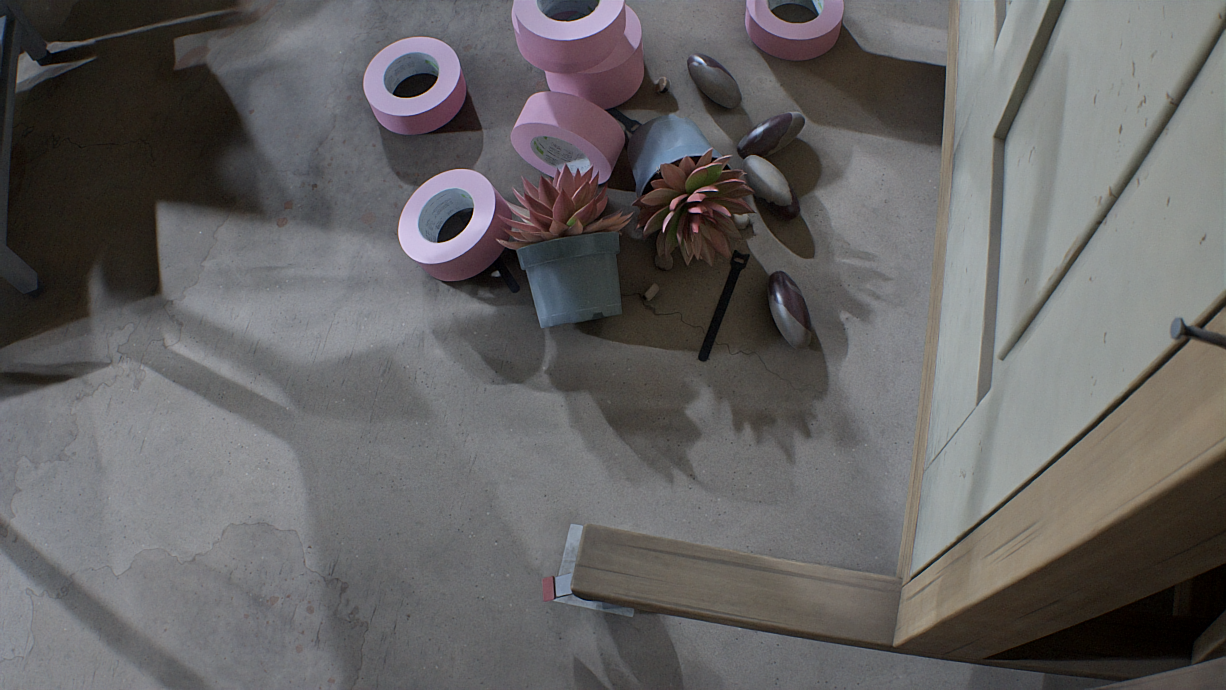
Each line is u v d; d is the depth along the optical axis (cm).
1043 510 57.4
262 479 124.0
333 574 119.3
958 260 100.3
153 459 125.7
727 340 126.6
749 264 130.0
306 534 121.2
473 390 126.4
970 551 74.0
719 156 123.6
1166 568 51.6
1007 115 87.1
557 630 115.7
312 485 123.3
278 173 139.4
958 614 74.8
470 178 128.6
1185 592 98.6
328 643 116.4
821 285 128.4
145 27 151.8
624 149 137.0
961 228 101.2
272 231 136.1
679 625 115.1
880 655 112.3
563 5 132.8
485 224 124.9
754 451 121.6
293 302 132.1
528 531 119.9
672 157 121.8
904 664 111.7
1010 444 68.1
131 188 140.6
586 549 103.6
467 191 128.0
